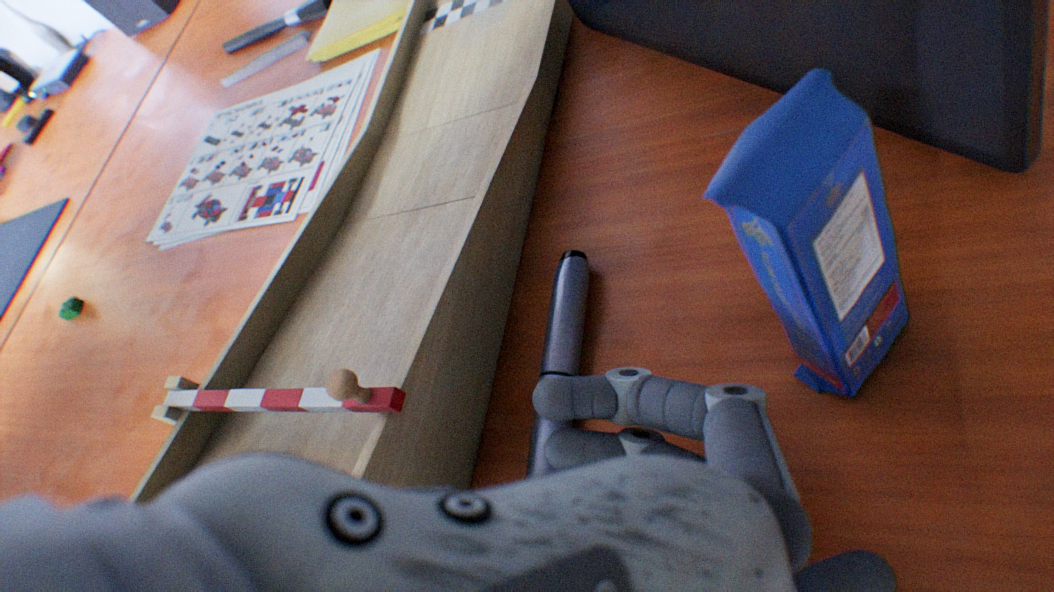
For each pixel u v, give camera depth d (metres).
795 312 0.188
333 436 0.284
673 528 0.105
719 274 0.273
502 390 0.304
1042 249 0.214
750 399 0.179
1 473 0.531
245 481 0.086
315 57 0.575
